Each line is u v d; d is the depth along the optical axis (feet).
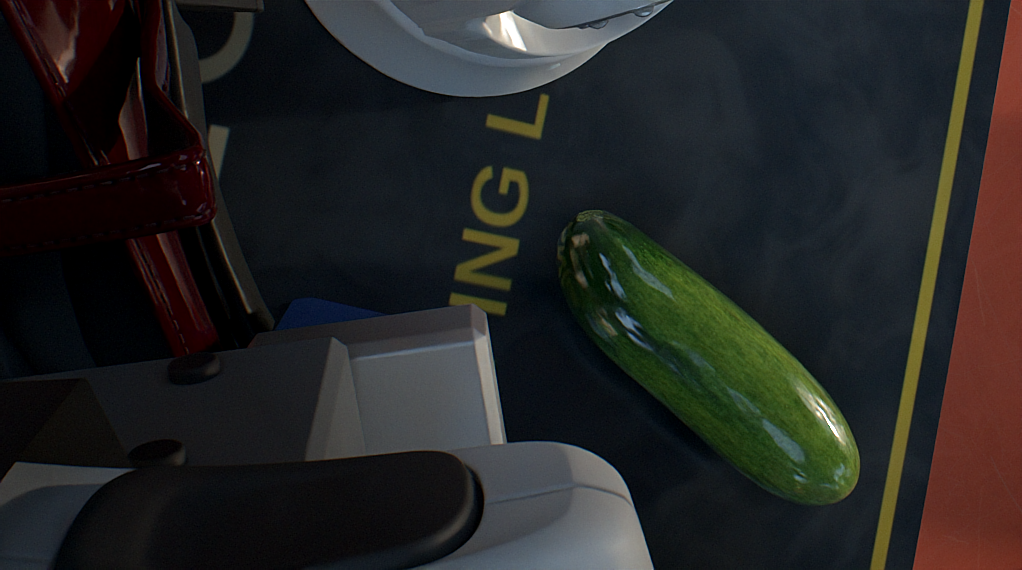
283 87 1.363
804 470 1.462
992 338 1.683
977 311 1.677
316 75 1.377
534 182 1.462
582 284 1.400
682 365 1.417
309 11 1.378
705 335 1.421
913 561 1.617
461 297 1.423
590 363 1.475
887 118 1.636
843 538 1.582
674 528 1.501
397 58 1.375
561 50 1.324
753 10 1.574
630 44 1.513
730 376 1.428
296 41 1.371
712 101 1.548
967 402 1.664
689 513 1.509
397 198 1.403
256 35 1.355
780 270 1.570
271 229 1.351
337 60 1.386
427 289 1.410
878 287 1.619
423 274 1.409
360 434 0.700
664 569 1.494
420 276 1.408
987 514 1.667
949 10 1.678
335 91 1.384
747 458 1.457
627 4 1.153
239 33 1.349
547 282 1.461
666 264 1.423
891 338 1.622
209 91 1.334
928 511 1.635
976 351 1.673
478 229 1.435
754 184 1.563
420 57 1.366
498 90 1.430
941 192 1.659
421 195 1.413
